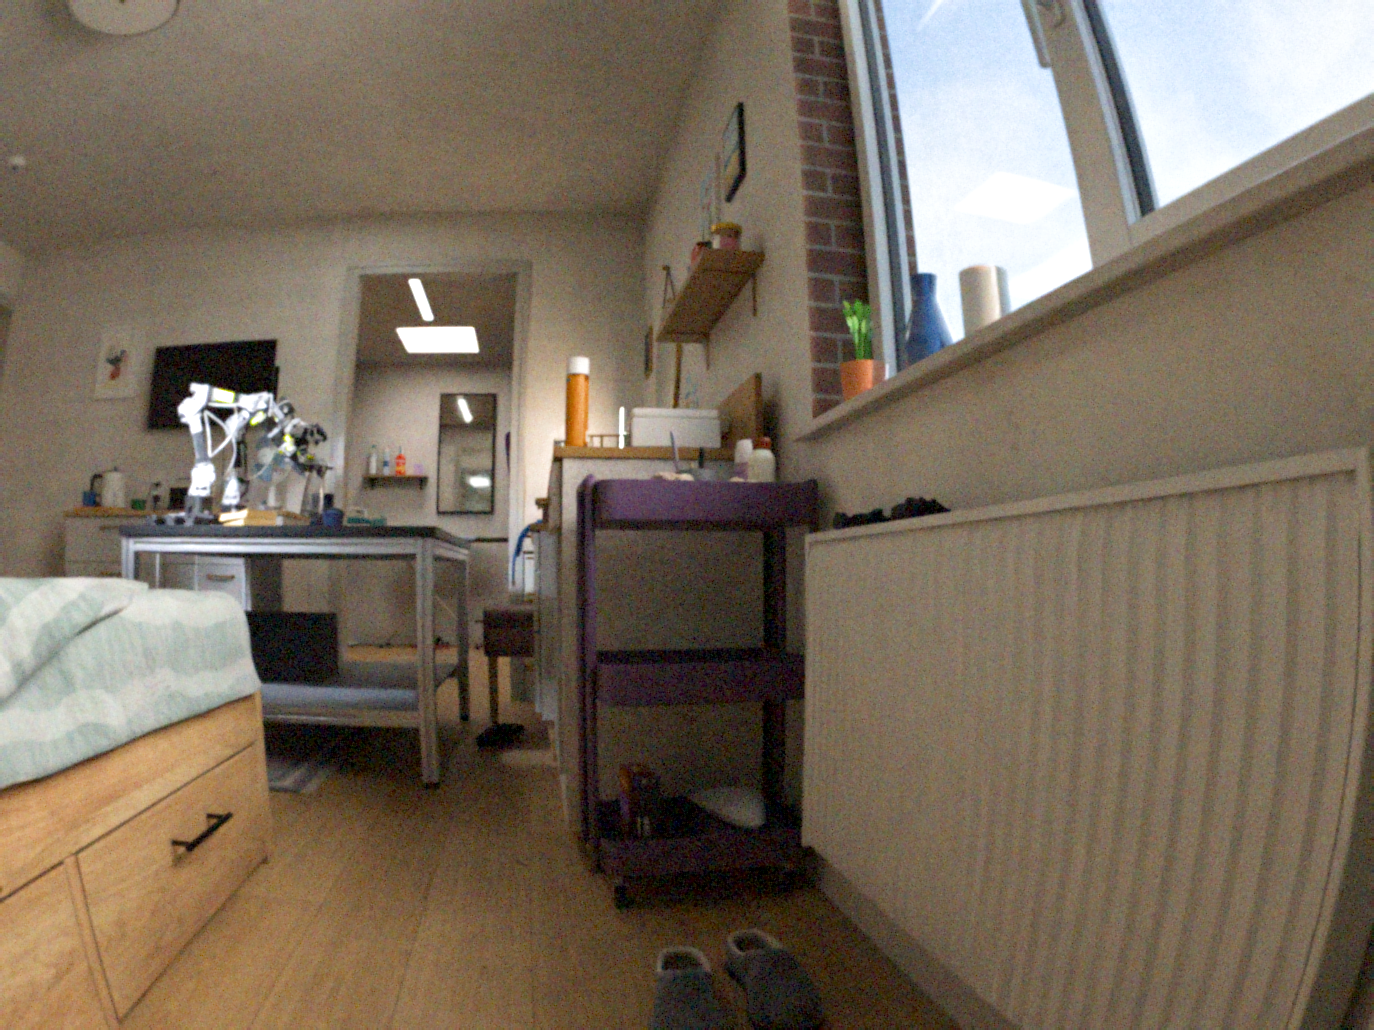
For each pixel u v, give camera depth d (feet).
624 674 4.441
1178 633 1.581
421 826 5.951
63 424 11.415
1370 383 1.265
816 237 5.231
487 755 8.686
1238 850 1.320
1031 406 2.746
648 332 12.379
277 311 12.278
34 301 11.298
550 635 8.508
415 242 12.747
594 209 13.186
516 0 7.319
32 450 11.258
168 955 2.909
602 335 13.237
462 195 12.308
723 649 5.493
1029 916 2.060
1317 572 1.168
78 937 2.141
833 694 3.843
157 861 3.027
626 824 4.967
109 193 9.926
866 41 5.198
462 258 12.880
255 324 12.199
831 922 4.247
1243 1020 1.166
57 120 7.390
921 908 2.767
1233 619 1.432
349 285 12.478
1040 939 2.022
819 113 5.294
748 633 5.746
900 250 5.142
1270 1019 1.088
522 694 12.710
